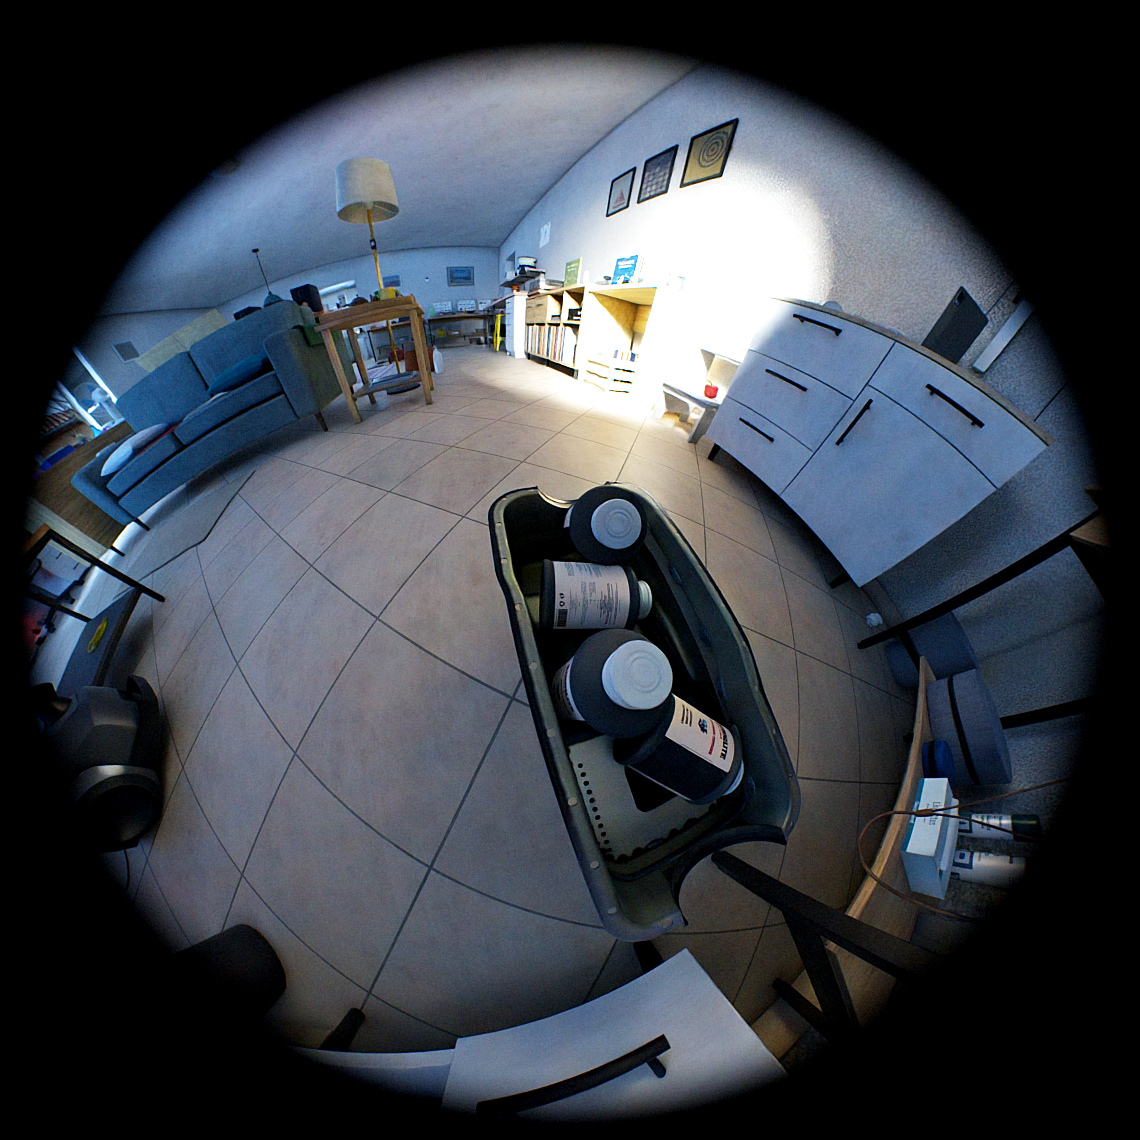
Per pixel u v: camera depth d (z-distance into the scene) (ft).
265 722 0.680
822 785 0.798
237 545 1.264
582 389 4.509
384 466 2.078
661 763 0.496
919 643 1.038
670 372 3.461
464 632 1.236
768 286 1.422
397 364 3.581
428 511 1.725
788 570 1.898
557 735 0.480
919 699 0.612
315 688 0.888
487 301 11.000
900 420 0.698
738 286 1.765
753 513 2.378
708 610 0.785
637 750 0.520
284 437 2.803
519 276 6.226
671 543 0.926
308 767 0.651
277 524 1.482
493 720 1.009
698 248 1.719
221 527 1.347
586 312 3.572
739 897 0.481
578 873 0.627
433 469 2.071
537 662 0.573
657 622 1.000
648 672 0.476
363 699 0.934
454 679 1.089
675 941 0.375
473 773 0.854
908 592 1.427
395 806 0.686
